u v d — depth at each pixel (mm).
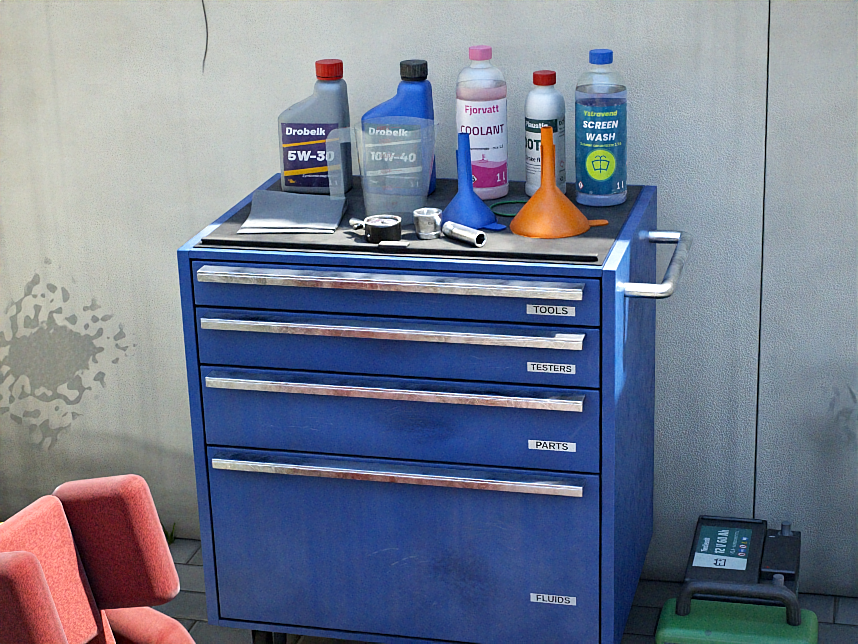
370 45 2972
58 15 3098
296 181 2857
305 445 2651
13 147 3208
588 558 2594
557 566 2612
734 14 2802
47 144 3188
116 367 3307
